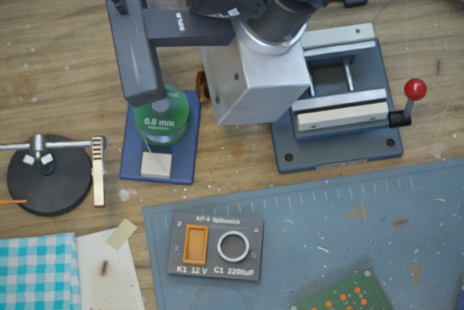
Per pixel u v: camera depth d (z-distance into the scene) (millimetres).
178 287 1090
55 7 1199
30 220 1116
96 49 1182
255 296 1088
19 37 1186
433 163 1137
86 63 1176
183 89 1167
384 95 1093
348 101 1091
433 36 1190
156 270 1096
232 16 961
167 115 1115
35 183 1109
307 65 1133
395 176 1132
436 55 1183
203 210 1118
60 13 1196
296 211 1118
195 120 1146
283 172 1127
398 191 1127
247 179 1133
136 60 972
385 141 1133
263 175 1134
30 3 1200
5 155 1139
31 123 1152
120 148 1143
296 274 1096
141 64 970
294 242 1107
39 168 1103
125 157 1131
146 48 973
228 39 1021
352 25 1194
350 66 1162
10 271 1092
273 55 1021
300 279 1094
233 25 1015
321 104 1090
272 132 1137
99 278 1095
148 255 1104
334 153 1128
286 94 1033
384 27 1194
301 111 1091
